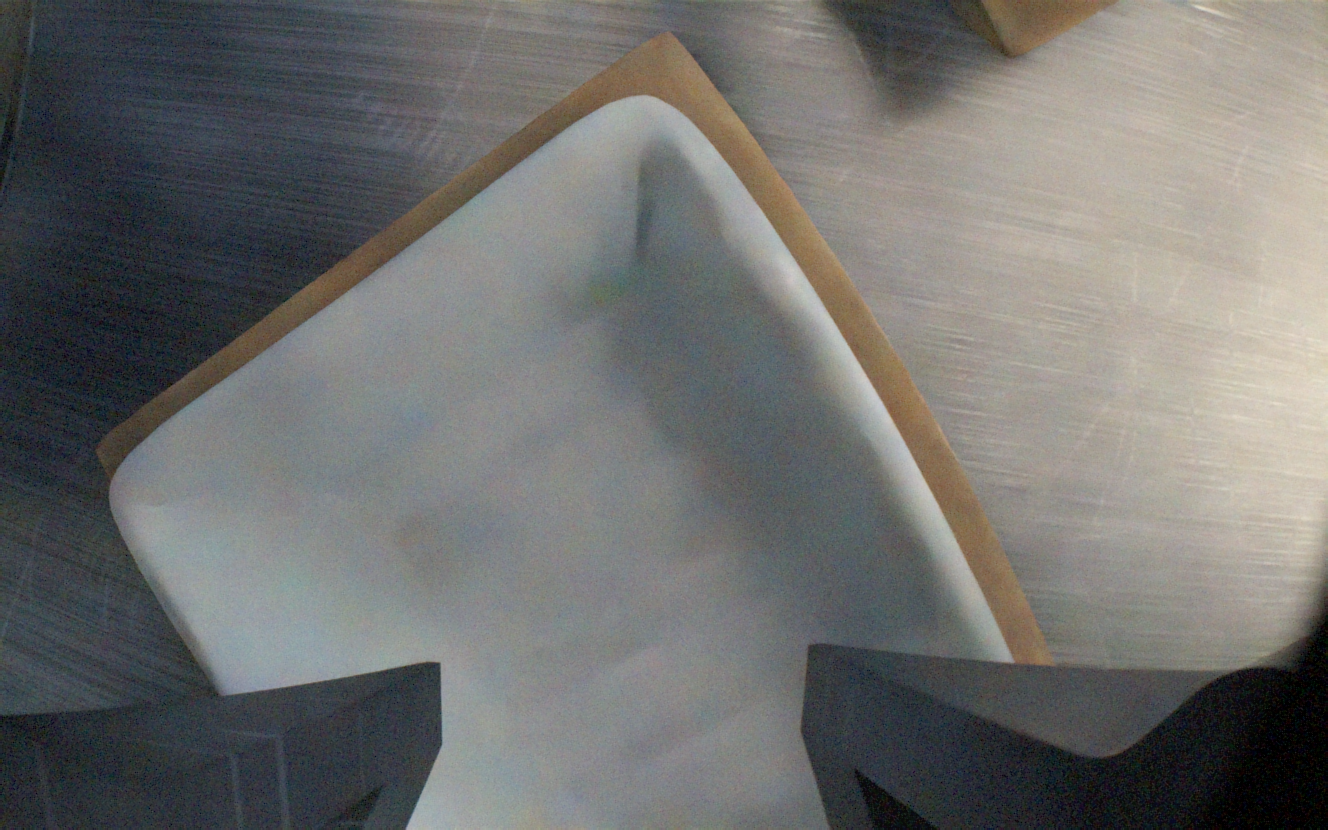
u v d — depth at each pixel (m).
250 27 0.163
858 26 0.128
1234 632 0.096
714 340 0.102
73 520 0.174
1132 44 0.110
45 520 0.177
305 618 0.116
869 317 0.096
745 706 0.109
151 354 0.168
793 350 0.087
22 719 0.055
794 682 0.107
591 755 0.118
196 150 0.166
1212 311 0.104
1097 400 0.112
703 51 0.137
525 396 0.123
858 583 0.096
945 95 0.123
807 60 0.131
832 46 0.130
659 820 0.114
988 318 0.120
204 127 0.166
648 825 0.114
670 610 0.113
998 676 0.050
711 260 0.092
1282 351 0.097
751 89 0.134
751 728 0.108
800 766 0.107
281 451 0.115
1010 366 0.118
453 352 0.112
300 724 0.061
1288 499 0.094
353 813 0.071
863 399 0.084
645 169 0.094
